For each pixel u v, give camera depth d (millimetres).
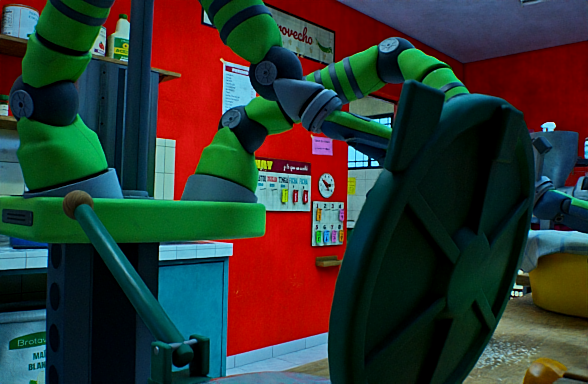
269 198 3535
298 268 3769
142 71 1144
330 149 4034
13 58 2348
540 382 448
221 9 709
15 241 2037
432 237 250
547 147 809
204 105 3157
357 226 224
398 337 253
